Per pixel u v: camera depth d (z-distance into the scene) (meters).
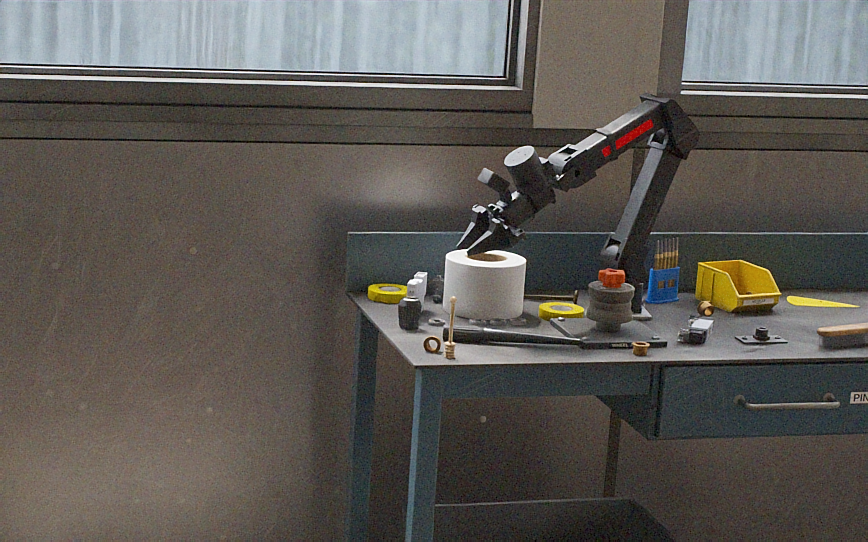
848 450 4.307
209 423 3.881
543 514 3.872
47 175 3.673
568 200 3.978
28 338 3.739
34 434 3.788
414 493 3.326
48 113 3.638
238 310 3.841
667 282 3.801
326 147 3.810
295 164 3.801
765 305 3.774
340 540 4.022
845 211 4.160
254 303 3.846
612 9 3.894
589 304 3.508
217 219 3.784
